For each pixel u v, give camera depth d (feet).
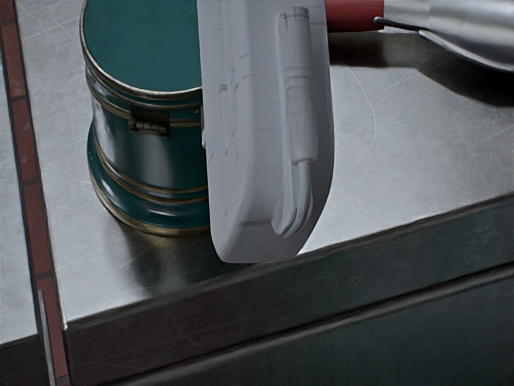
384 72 2.447
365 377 2.427
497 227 2.280
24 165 6.831
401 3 2.472
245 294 2.209
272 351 2.325
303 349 2.343
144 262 2.213
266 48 1.617
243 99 1.608
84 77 2.486
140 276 2.196
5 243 2.256
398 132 2.355
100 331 2.168
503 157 2.306
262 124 1.598
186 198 2.219
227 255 1.747
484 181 2.275
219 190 1.737
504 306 2.421
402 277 2.285
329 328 2.336
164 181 2.202
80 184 2.326
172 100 2.106
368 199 2.267
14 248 2.248
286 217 1.592
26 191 6.723
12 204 2.307
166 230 2.234
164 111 2.119
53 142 2.390
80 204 2.298
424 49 2.477
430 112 2.380
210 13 1.767
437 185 2.276
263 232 1.688
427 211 2.243
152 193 2.225
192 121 2.129
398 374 2.446
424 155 2.319
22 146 6.912
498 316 2.432
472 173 2.288
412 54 2.471
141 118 2.133
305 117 1.551
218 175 1.741
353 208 2.257
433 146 2.330
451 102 2.391
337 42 2.502
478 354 2.475
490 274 2.377
